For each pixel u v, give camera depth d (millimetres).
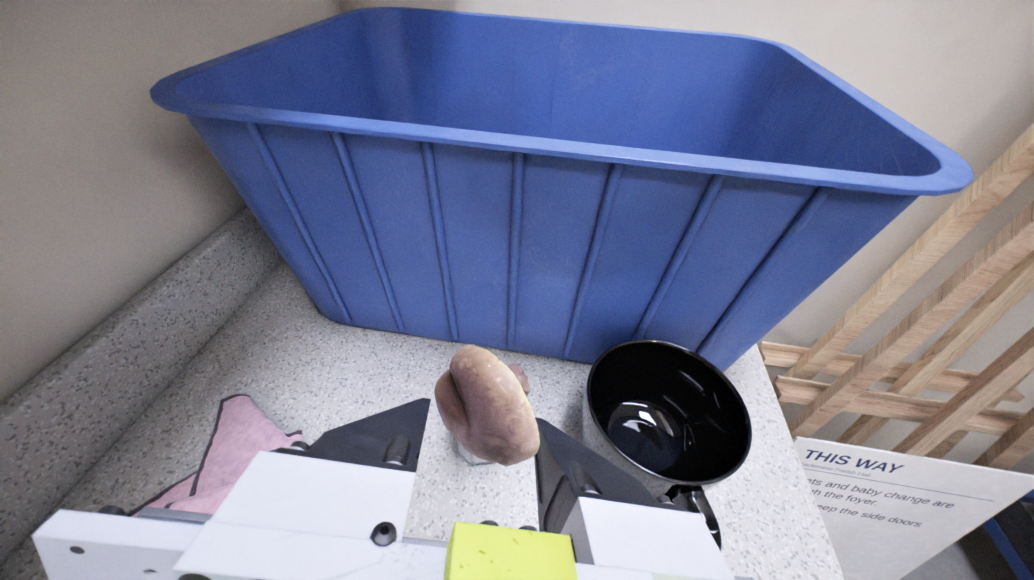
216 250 396
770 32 509
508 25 499
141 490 301
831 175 207
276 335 414
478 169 247
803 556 288
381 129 225
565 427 353
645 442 336
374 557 84
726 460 267
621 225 262
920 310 559
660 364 333
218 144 268
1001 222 633
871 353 615
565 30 493
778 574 279
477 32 509
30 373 279
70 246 291
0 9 239
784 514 308
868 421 762
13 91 250
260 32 435
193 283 376
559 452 147
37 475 276
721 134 525
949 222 546
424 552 88
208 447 319
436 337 412
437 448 334
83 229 298
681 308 314
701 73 500
